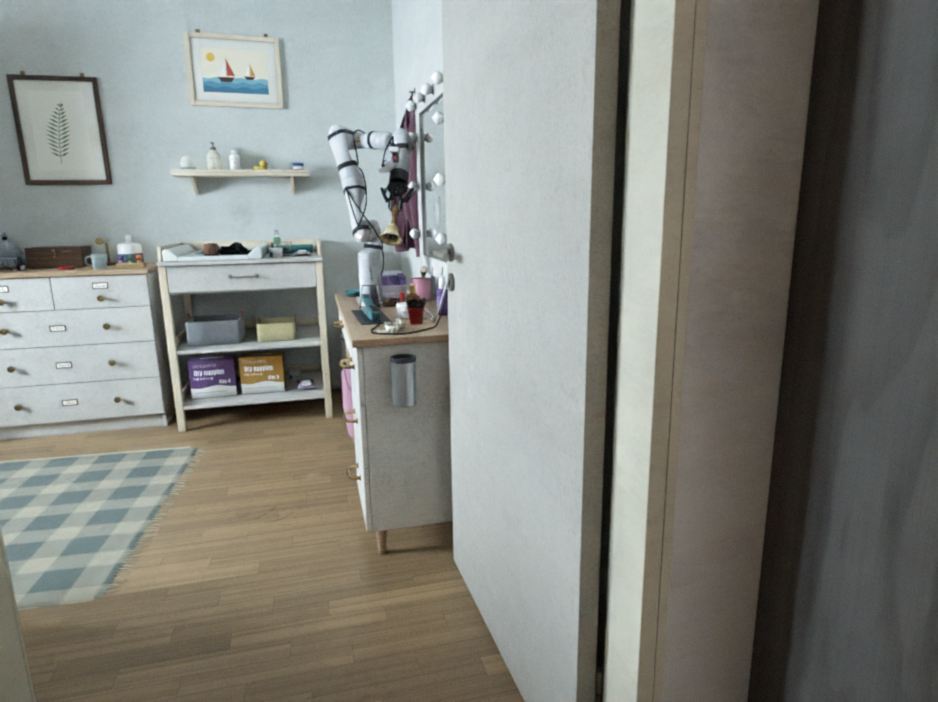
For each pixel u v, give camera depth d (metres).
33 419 3.144
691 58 0.771
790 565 0.930
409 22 3.100
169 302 3.090
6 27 3.163
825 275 0.829
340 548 2.097
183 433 3.223
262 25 3.462
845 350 0.806
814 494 0.874
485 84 1.351
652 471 0.889
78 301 3.084
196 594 1.853
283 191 3.675
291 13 3.487
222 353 3.781
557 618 1.188
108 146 3.392
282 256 3.242
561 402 1.093
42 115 3.274
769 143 0.837
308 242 3.736
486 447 1.555
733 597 0.996
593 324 0.979
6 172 3.295
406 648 1.612
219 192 3.586
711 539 0.958
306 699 1.447
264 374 3.414
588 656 1.120
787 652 0.949
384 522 2.009
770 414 0.936
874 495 0.779
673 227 0.815
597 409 1.015
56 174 3.347
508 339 1.335
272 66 3.509
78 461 2.858
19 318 3.032
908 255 0.712
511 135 1.226
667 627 0.973
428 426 1.978
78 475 2.704
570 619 1.128
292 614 1.755
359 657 1.581
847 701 0.843
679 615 0.974
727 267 0.861
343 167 2.529
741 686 1.044
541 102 1.076
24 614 1.770
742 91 0.810
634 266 0.887
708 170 0.822
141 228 3.520
